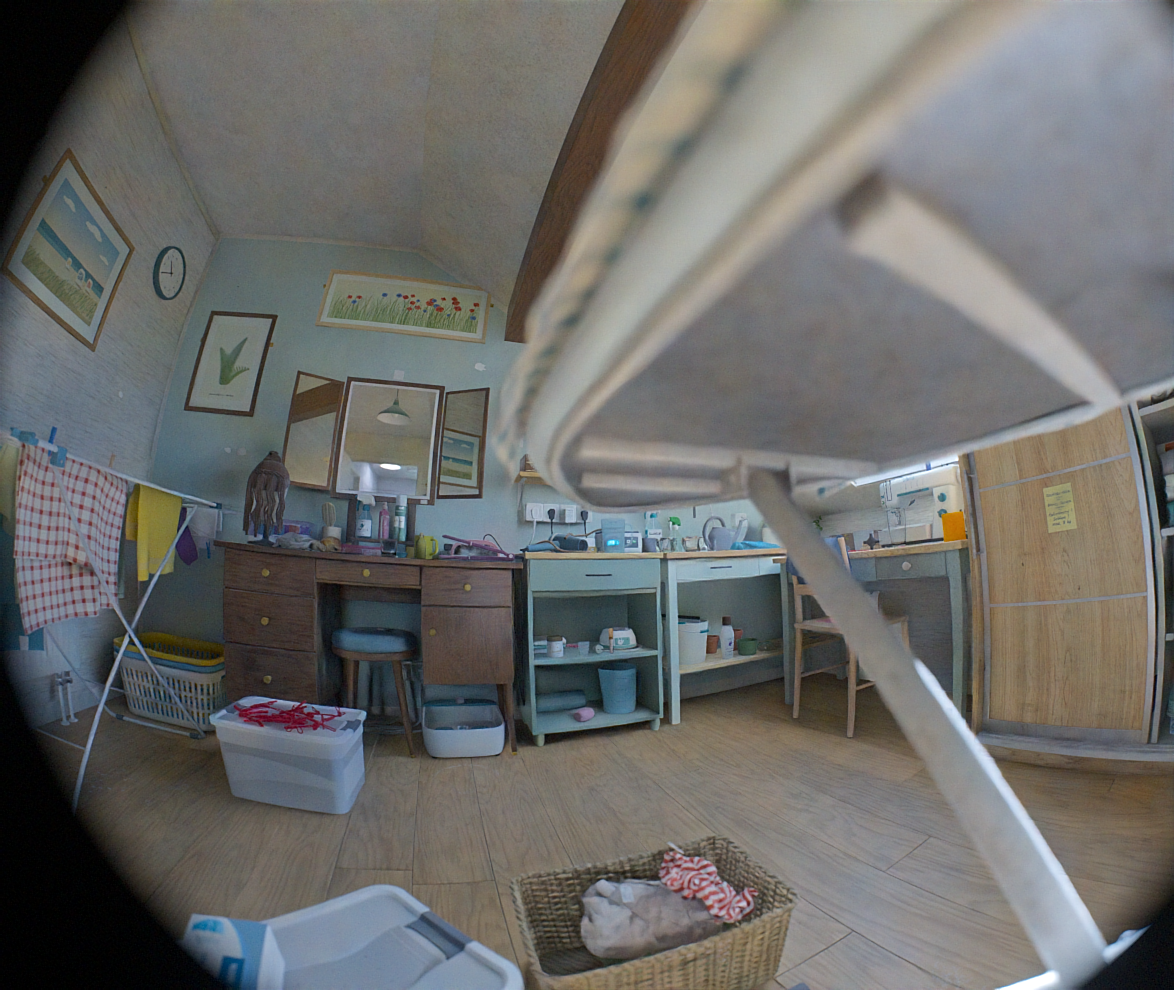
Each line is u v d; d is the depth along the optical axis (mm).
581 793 1174
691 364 223
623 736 1690
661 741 1628
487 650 1489
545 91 1164
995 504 1212
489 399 2182
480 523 2024
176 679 951
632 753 1509
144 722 789
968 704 1507
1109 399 227
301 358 1796
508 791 1147
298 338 1804
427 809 958
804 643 2291
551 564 1733
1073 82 56
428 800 1011
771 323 184
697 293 143
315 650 1230
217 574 1405
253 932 178
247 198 1510
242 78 926
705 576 2090
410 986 229
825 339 197
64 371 710
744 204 112
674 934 430
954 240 105
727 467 402
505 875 719
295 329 1804
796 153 93
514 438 354
